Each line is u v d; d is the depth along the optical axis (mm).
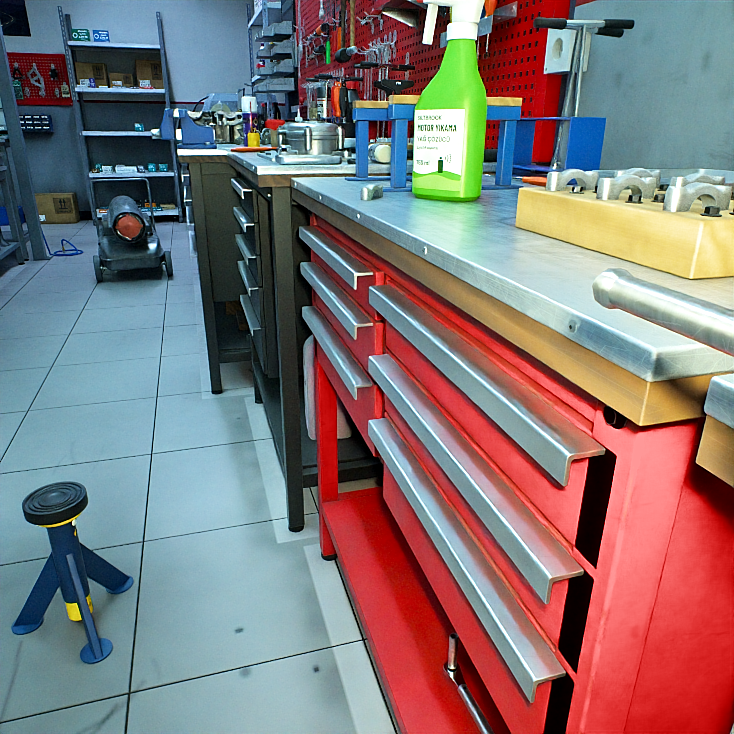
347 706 1071
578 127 1009
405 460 683
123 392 2330
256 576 1380
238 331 2502
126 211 3687
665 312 153
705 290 360
